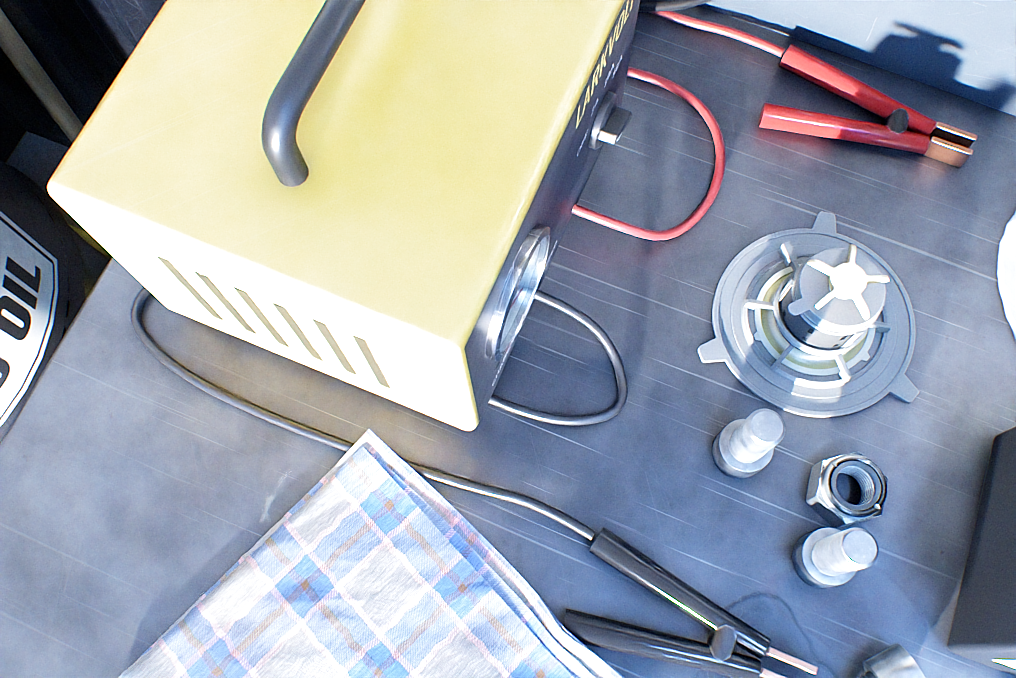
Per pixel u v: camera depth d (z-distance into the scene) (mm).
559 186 467
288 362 544
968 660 493
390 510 512
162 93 414
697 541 512
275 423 528
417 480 517
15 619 498
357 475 516
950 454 529
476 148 406
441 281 386
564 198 499
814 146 591
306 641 490
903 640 497
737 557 510
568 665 485
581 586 505
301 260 389
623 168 586
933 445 530
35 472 523
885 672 465
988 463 524
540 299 531
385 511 512
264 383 540
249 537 512
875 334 547
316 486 518
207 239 392
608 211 576
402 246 391
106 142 406
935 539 514
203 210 396
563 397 538
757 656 484
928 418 535
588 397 538
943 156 582
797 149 591
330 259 389
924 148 577
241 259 389
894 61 598
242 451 527
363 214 396
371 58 421
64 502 518
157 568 507
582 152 498
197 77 417
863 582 506
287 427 527
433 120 411
